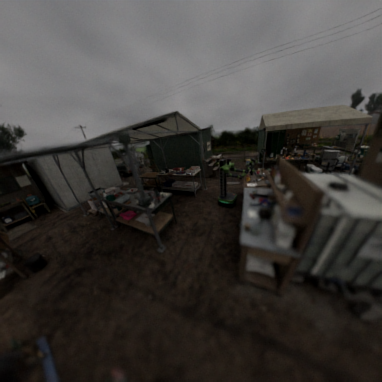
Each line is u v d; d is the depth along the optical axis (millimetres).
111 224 2839
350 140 4127
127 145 1383
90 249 2315
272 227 1293
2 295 1499
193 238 2317
